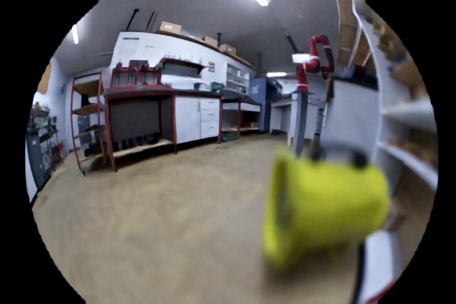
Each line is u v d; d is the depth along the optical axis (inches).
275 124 126.44
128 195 25.74
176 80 67.84
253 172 44.08
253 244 17.45
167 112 60.01
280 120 124.67
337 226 7.85
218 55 84.92
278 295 7.99
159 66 46.28
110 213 17.76
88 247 6.80
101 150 37.19
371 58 10.74
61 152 33.01
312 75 148.68
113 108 42.71
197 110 63.24
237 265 13.59
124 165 43.47
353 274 5.80
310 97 183.37
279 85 141.00
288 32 60.73
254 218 23.49
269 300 7.47
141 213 21.13
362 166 9.71
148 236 16.16
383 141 12.75
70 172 25.91
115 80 34.20
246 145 81.45
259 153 65.82
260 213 24.86
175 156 57.32
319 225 8.26
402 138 7.65
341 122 22.36
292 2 22.57
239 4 34.86
